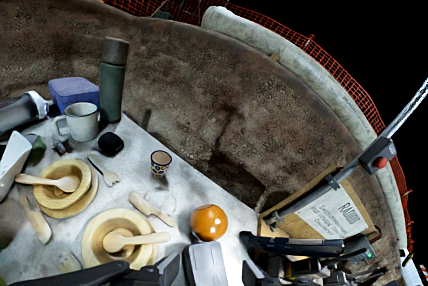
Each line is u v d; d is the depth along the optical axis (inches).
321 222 10.19
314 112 22.47
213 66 25.74
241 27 24.11
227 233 10.40
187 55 26.16
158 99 34.70
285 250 6.83
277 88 23.59
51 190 4.21
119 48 6.53
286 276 6.48
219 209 8.41
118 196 7.71
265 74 22.86
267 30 22.66
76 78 8.90
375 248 27.65
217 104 29.84
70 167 5.67
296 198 10.18
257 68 22.86
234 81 25.75
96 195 6.67
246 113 28.67
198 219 7.59
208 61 25.72
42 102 5.02
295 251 6.30
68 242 3.73
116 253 4.93
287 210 10.68
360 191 25.05
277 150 30.77
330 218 9.45
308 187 9.19
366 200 24.90
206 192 12.80
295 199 10.28
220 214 7.98
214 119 31.75
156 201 9.28
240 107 28.40
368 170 4.63
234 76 25.34
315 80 25.14
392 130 3.19
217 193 13.49
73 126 6.78
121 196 7.85
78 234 4.41
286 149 29.59
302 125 25.17
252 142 31.73
